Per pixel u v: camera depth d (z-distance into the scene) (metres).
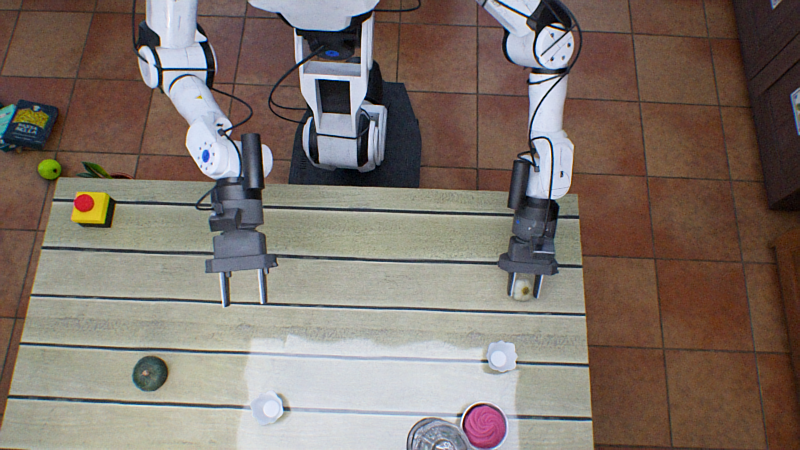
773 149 2.094
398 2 2.479
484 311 1.299
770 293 2.086
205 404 1.232
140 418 1.221
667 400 1.967
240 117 2.298
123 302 1.300
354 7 1.017
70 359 1.259
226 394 1.238
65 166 2.226
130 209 1.370
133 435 1.210
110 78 2.352
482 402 1.178
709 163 2.249
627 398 1.967
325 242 1.348
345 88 1.433
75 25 2.434
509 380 1.252
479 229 1.360
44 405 1.227
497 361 1.263
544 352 1.271
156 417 1.222
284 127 2.285
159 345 1.270
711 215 2.180
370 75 1.962
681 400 1.966
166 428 1.215
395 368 1.258
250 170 0.993
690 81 2.366
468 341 1.278
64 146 2.253
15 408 1.225
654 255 2.130
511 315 1.297
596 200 2.196
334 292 1.311
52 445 1.202
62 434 1.209
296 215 1.368
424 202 1.381
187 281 1.316
